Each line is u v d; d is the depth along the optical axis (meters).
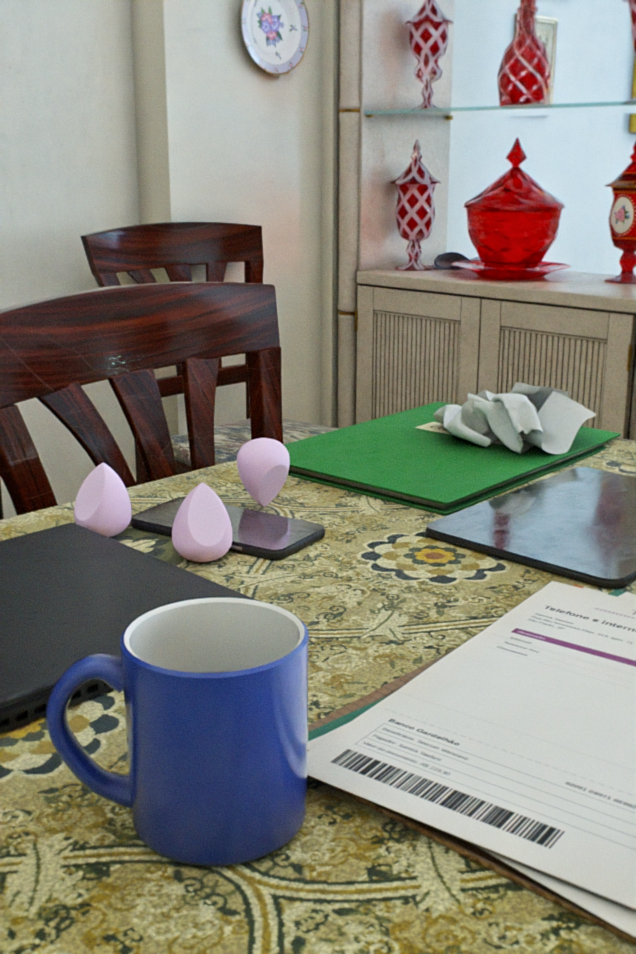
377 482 0.979
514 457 1.060
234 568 0.809
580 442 1.115
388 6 2.687
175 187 2.483
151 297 1.284
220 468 1.047
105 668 0.470
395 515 0.928
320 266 2.866
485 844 0.467
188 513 0.802
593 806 0.496
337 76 2.721
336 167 2.780
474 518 0.895
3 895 0.452
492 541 0.841
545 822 0.483
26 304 1.143
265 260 2.723
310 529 0.865
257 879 0.462
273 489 0.939
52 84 2.346
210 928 0.433
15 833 0.493
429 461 1.046
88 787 0.485
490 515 0.902
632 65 3.980
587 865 0.454
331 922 0.436
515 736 0.557
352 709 0.595
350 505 0.954
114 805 0.514
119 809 0.511
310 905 0.446
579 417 1.095
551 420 1.100
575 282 2.545
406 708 0.584
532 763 0.531
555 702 0.590
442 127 2.922
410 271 2.783
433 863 0.472
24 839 0.489
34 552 0.782
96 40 2.401
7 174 2.313
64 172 2.408
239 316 1.382
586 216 3.958
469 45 3.305
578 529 0.868
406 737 0.554
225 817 0.458
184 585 0.722
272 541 0.838
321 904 0.446
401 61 2.759
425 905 0.446
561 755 0.539
